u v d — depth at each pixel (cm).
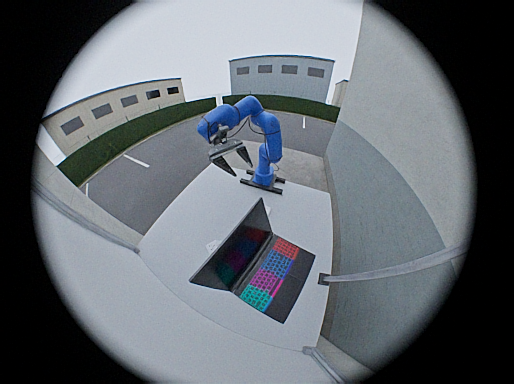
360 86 97.4
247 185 82.5
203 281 24.0
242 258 37.9
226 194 76.3
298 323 25.7
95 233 21.1
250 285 37.8
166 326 13.1
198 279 22.7
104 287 9.3
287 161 271.5
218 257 27.9
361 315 32.7
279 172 239.2
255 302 32.4
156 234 52.1
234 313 29.8
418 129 27.9
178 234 54.1
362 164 102.5
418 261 6.8
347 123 152.3
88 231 17.6
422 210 25.6
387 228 49.8
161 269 38.9
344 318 42.8
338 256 99.3
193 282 21.3
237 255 35.0
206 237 54.6
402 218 39.1
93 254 13.5
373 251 55.2
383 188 63.7
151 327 10.0
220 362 8.8
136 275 24.9
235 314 29.5
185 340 11.8
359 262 64.7
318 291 34.5
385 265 39.1
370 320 24.7
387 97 51.8
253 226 39.8
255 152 301.3
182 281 37.0
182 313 22.5
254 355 13.7
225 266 30.8
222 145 40.2
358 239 79.0
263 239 48.9
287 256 46.7
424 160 26.3
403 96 33.4
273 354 15.0
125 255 29.9
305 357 13.2
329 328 47.0
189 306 29.3
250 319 28.2
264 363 10.8
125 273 20.7
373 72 61.0
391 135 55.5
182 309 24.8
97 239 20.0
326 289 34.5
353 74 111.1
